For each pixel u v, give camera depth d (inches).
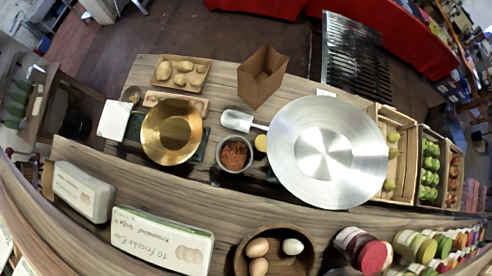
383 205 28.02
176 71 30.98
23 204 4.01
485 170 58.75
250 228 15.40
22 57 23.41
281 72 24.63
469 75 46.94
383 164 15.73
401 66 66.33
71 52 68.50
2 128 21.79
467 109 54.47
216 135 29.60
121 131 23.22
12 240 2.28
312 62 65.23
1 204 2.77
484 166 59.23
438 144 25.66
